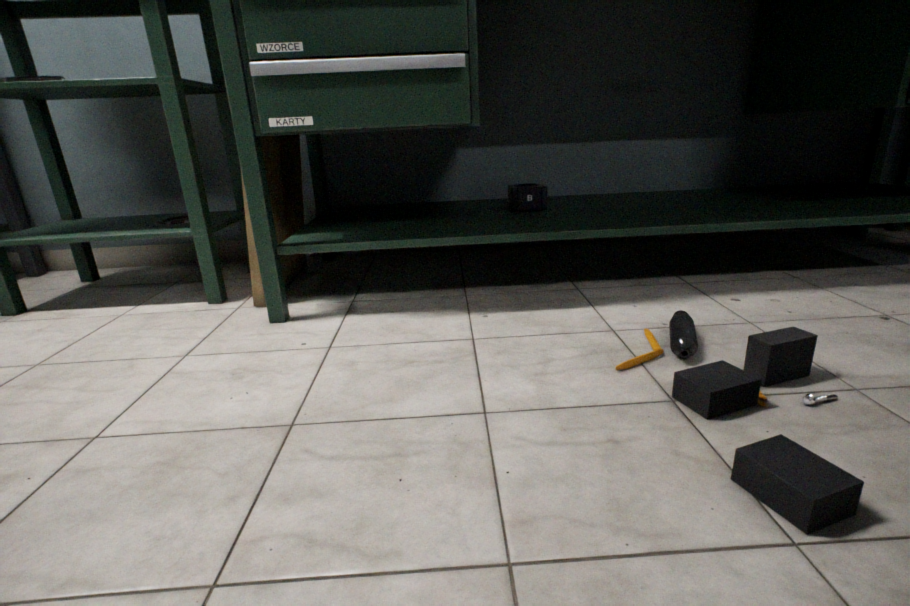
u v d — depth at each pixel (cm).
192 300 143.6
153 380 96.9
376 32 102.1
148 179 175.5
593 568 52.0
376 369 97.2
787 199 152.0
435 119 108.2
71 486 68.1
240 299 142.5
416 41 103.0
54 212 177.6
